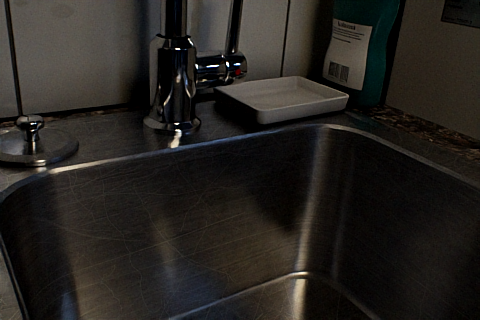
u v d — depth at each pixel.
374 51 0.508
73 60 0.441
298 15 0.567
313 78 0.620
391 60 0.704
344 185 0.484
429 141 0.454
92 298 0.393
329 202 0.496
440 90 0.545
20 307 0.217
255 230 0.474
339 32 0.530
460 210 0.385
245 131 0.438
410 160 0.419
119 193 0.376
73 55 0.440
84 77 0.453
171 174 0.398
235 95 0.519
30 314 0.341
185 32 0.401
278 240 0.497
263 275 0.501
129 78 0.479
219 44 0.522
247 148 0.434
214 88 0.496
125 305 0.414
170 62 0.395
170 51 0.392
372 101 0.529
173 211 0.411
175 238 0.421
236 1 0.423
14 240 0.321
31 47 0.417
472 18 0.499
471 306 0.386
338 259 0.506
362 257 0.479
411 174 0.420
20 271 0.328
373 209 0.460
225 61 0.431
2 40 0.402
